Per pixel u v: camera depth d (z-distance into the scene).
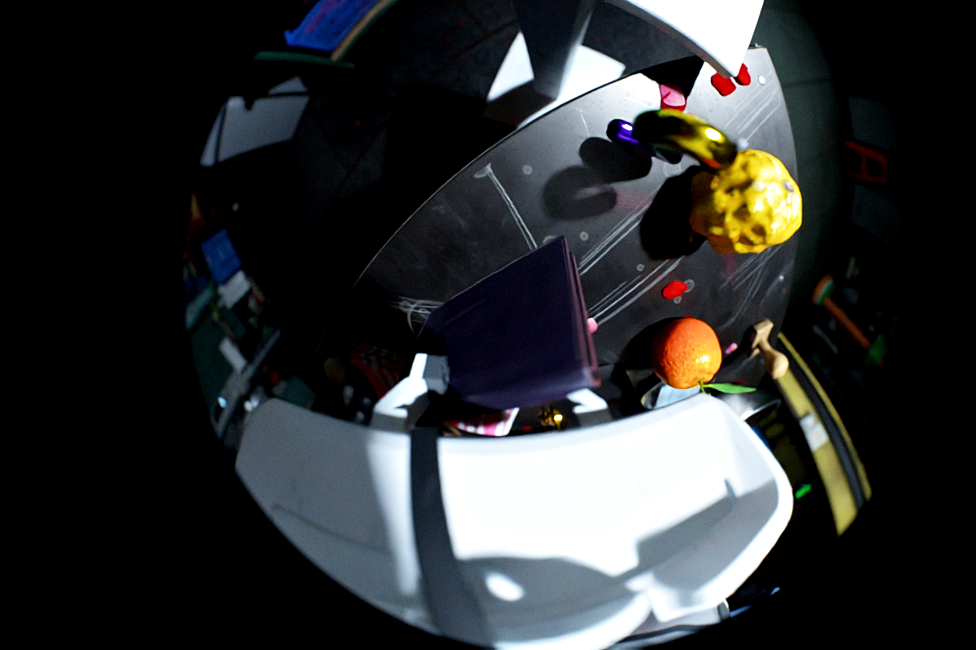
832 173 0.777
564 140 0.117
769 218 0.077
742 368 0.292
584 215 0.144
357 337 0.203
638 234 0.153
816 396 0.582
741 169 0.083
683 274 0.174
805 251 1.174
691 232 0.141
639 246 0.158
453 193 0.130
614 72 0.651
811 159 0.763
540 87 0.615
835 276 1.392
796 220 0.073
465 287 0.170
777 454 1.619
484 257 0.157
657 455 0.054
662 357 0.172
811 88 0.469
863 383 0.774
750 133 0.107
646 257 0.163
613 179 0.131
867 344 0.662
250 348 0.690
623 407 0.185
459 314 0.138
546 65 0.394
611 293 0.180
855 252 0.901
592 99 0.104
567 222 0.146
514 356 0.084
